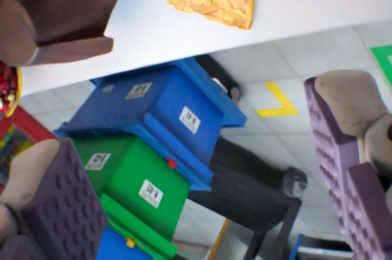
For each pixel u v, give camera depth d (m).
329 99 0.084
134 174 1.666
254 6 0.262
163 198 1.746
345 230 0.083
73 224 0.092
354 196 0.065
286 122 2.113
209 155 1.899
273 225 2.621
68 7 0.257
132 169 1.662
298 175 2.414
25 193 0.084
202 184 1.828
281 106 2.028
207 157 1.890
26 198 0.083
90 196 0.104
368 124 0.074
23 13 0.246
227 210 2.734
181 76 1.832
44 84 0.474
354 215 0.064
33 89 0.498
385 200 0.060
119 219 1.578
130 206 1.640
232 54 1.877
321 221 2.834
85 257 0.094
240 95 2.040
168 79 1.792
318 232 2.996
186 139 1.820
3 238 0.075
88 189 0.103
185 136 1.818
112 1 0.274
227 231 3.005
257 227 2.765
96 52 0.295
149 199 1.700
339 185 0.079
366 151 0.070
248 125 2.273
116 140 1.746
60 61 0.284
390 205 0.058
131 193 1.649
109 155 1.699
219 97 1.888
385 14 0.224
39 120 3.486
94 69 0.402
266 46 1.750
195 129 1.857
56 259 0.086
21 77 0.442
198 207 3.544
